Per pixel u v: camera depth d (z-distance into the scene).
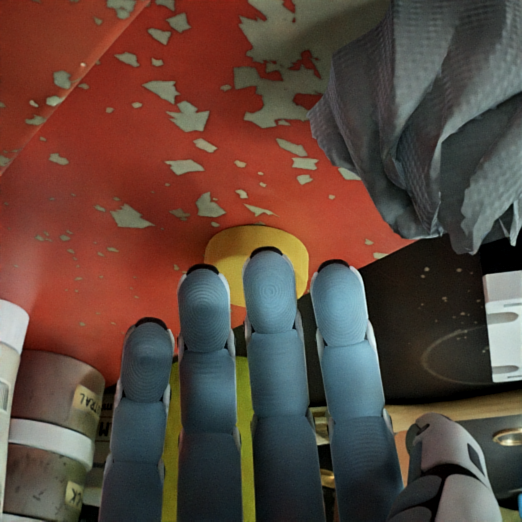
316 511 0.160
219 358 0.174
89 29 0.122
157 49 0.166
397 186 0.151
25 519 0.290
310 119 0.179
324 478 0.530
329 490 0.560
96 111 0.187
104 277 0.267
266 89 0.176
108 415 0.384
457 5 0.145
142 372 0.155
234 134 0.191
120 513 0.149
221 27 0.159
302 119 0.185
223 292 0.166
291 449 0.171
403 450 0.407
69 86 0.136
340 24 0.156
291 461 0.168
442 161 0.144
